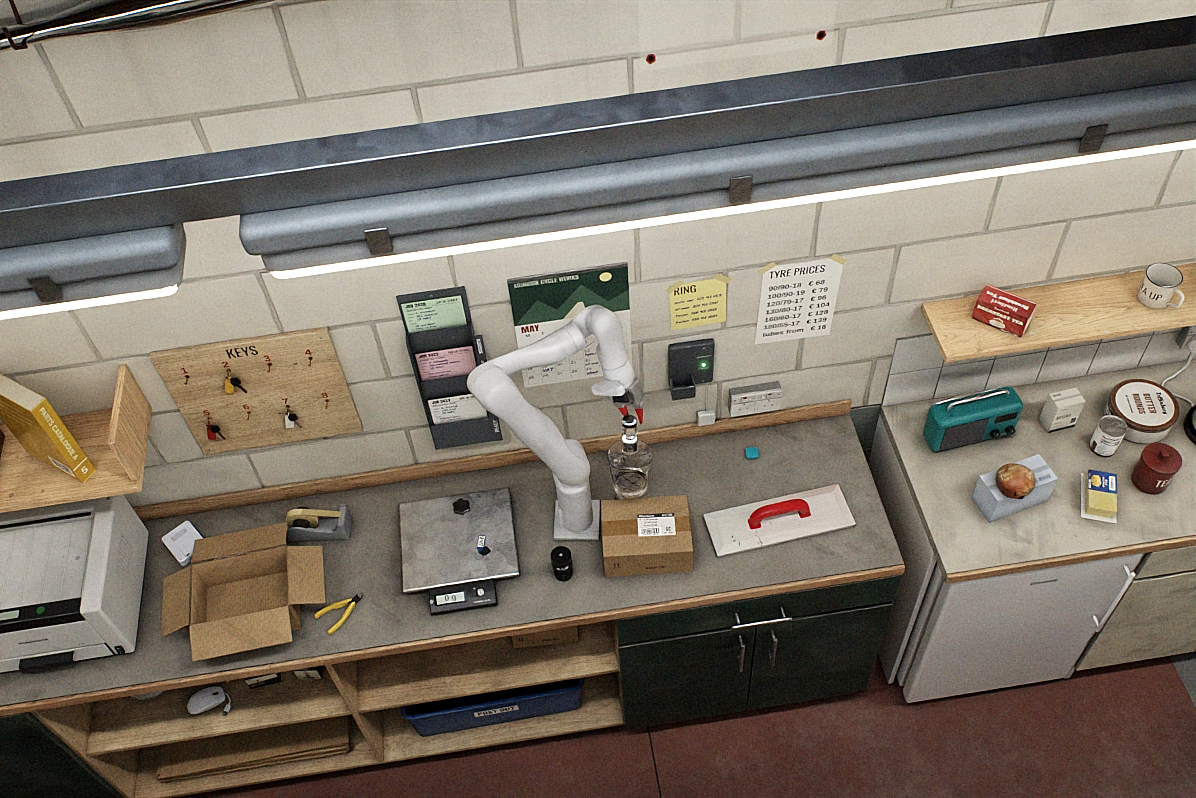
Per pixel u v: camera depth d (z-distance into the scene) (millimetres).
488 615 3069
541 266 2778
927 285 3035
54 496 2787
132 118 2295
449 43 2263
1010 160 1281
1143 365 3446
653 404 3271
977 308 3000
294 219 1210
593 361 3073
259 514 3320
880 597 3199
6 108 2237
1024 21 2418
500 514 3216
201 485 3267
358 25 2204
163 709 3401
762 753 3698
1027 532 3125
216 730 3349
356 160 1187
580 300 2880
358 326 2853
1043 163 1291
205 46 2194
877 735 3712
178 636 3088
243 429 3066
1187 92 1248
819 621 3263
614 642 3432
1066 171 2780
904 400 3412
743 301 2980
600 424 3309
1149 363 3443
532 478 3339
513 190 1218
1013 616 3315
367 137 1209
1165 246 3048
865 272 2960
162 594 3173
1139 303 3034
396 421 3167
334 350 2880
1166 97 1246
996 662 3562
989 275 3040
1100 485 3156
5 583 2982
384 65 2281
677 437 3383
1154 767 3592
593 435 3345
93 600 2881
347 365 2958
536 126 1203
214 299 2712
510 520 3202
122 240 1206
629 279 2857
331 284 2726
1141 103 1244
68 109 2262
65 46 2153
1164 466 3095
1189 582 3292
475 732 3691
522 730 3685
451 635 3042
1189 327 3293
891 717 3746
